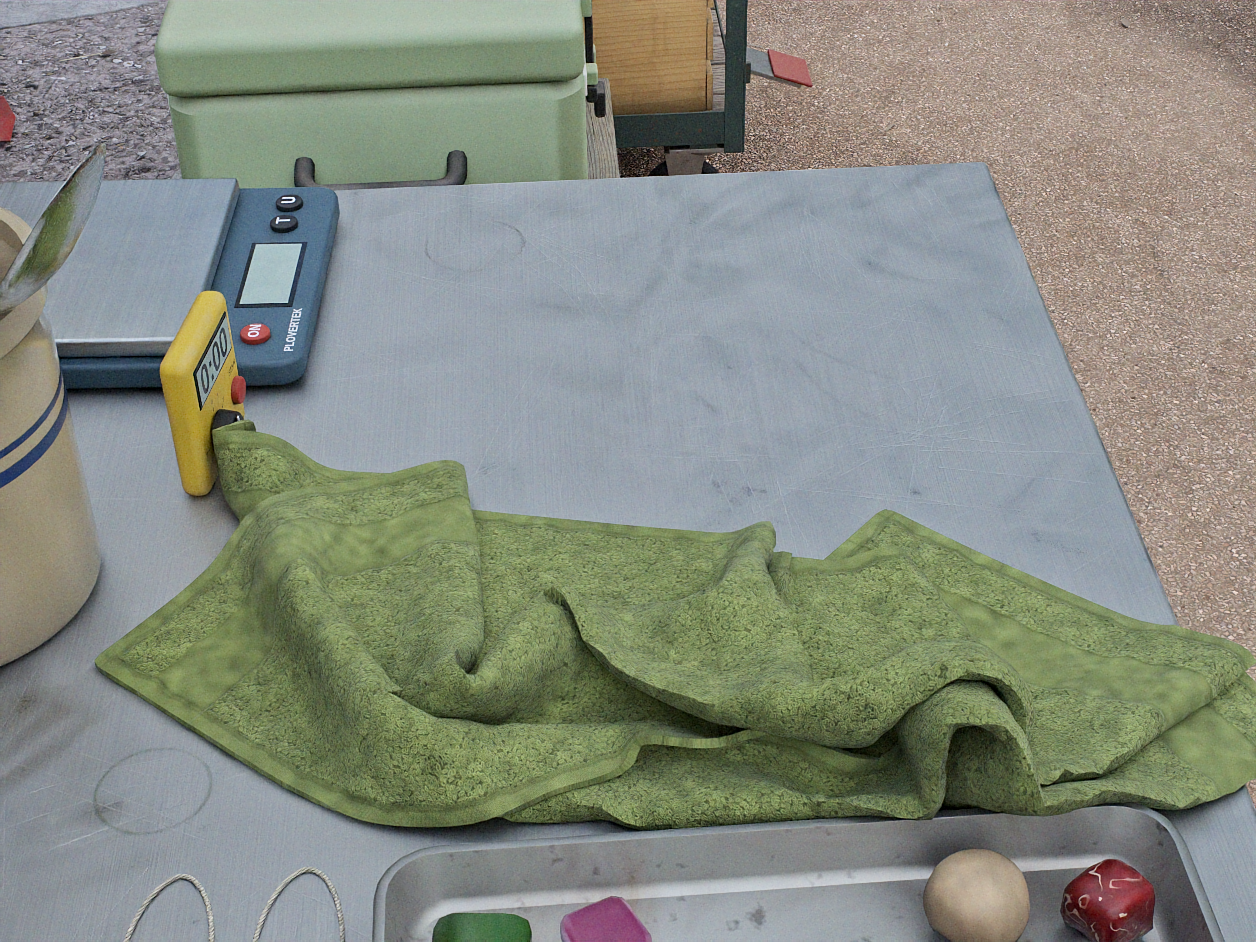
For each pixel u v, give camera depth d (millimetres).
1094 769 818
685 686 839
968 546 978
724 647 868
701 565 963
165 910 804
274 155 1905
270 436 1006
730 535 979
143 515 1009
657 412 1072
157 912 803
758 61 3030
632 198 1258
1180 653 890
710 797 822
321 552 945
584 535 983
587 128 2534
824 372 1100
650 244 1213
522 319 1148
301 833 835
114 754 874
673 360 1112
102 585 966
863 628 911
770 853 802
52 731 887
